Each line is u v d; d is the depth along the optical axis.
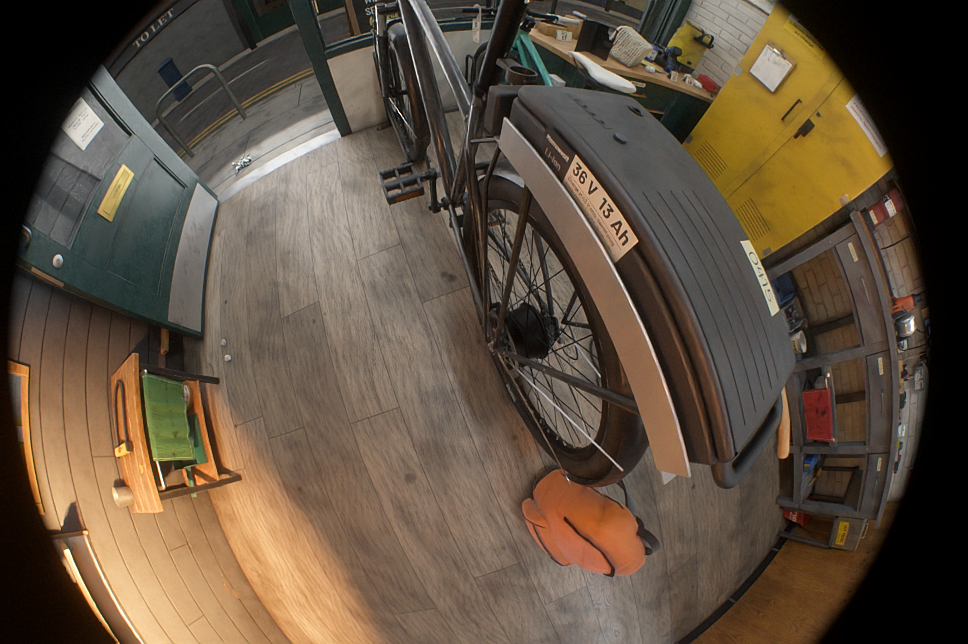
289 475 0.785
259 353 0.879
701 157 0.879
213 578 0.474
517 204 0.336
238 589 0.554
